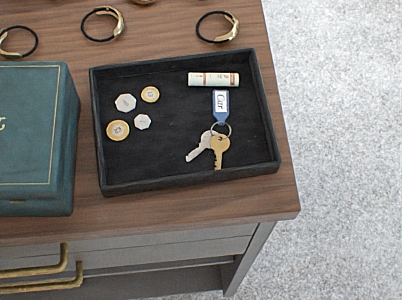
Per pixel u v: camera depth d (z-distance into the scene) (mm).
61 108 600
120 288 1390
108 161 672
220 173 645
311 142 1691
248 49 714
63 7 768
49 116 595
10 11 763
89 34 751
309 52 1823
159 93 712
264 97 687
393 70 1807
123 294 1384
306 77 1784
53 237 648
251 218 667
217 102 706
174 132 691
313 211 1602
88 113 703
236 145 686
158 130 691
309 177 1645
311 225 1585
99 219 648
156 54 742
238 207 659
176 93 713
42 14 762
